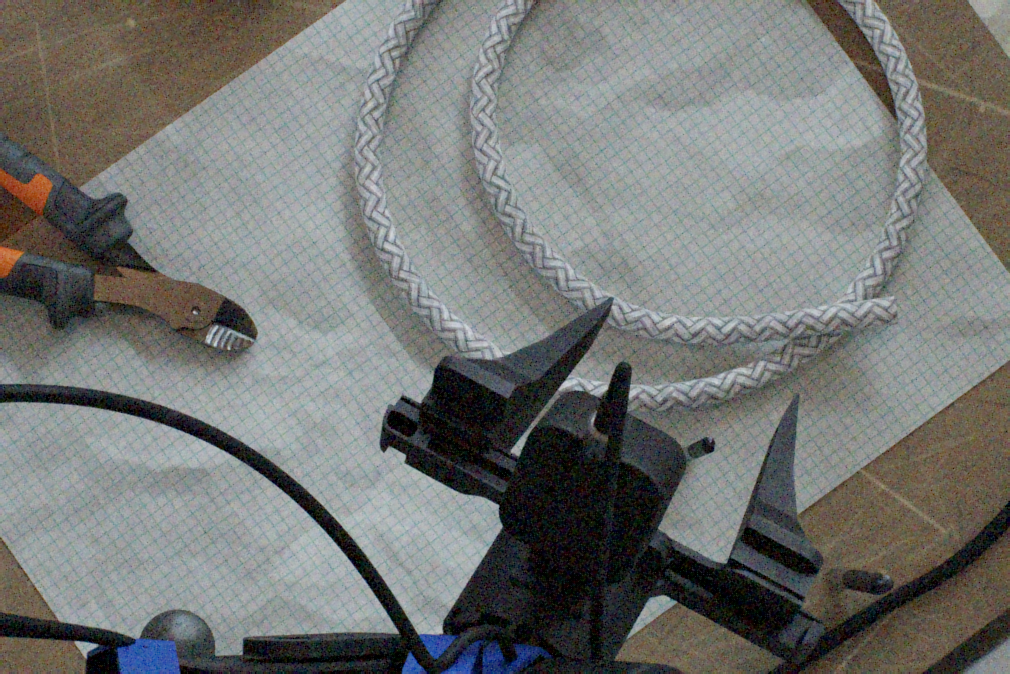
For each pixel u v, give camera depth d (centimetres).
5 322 89.7
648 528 63.9
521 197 90.3
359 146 89.3
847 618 88.9
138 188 90.2
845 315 87.5
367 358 89.7
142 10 91.0
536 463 64.5
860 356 89.8
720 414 89.6
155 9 91.0
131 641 60.1
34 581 88.8
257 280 89.9
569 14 91.0
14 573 88.9
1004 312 90.0
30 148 90.4
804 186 90.4
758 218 90.3
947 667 92.8
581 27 90.9
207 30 90.9
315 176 90.3
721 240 90.2
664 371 89.7
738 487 89.3
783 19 91.0
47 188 87.9
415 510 89.2
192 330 89.0
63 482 89.2
